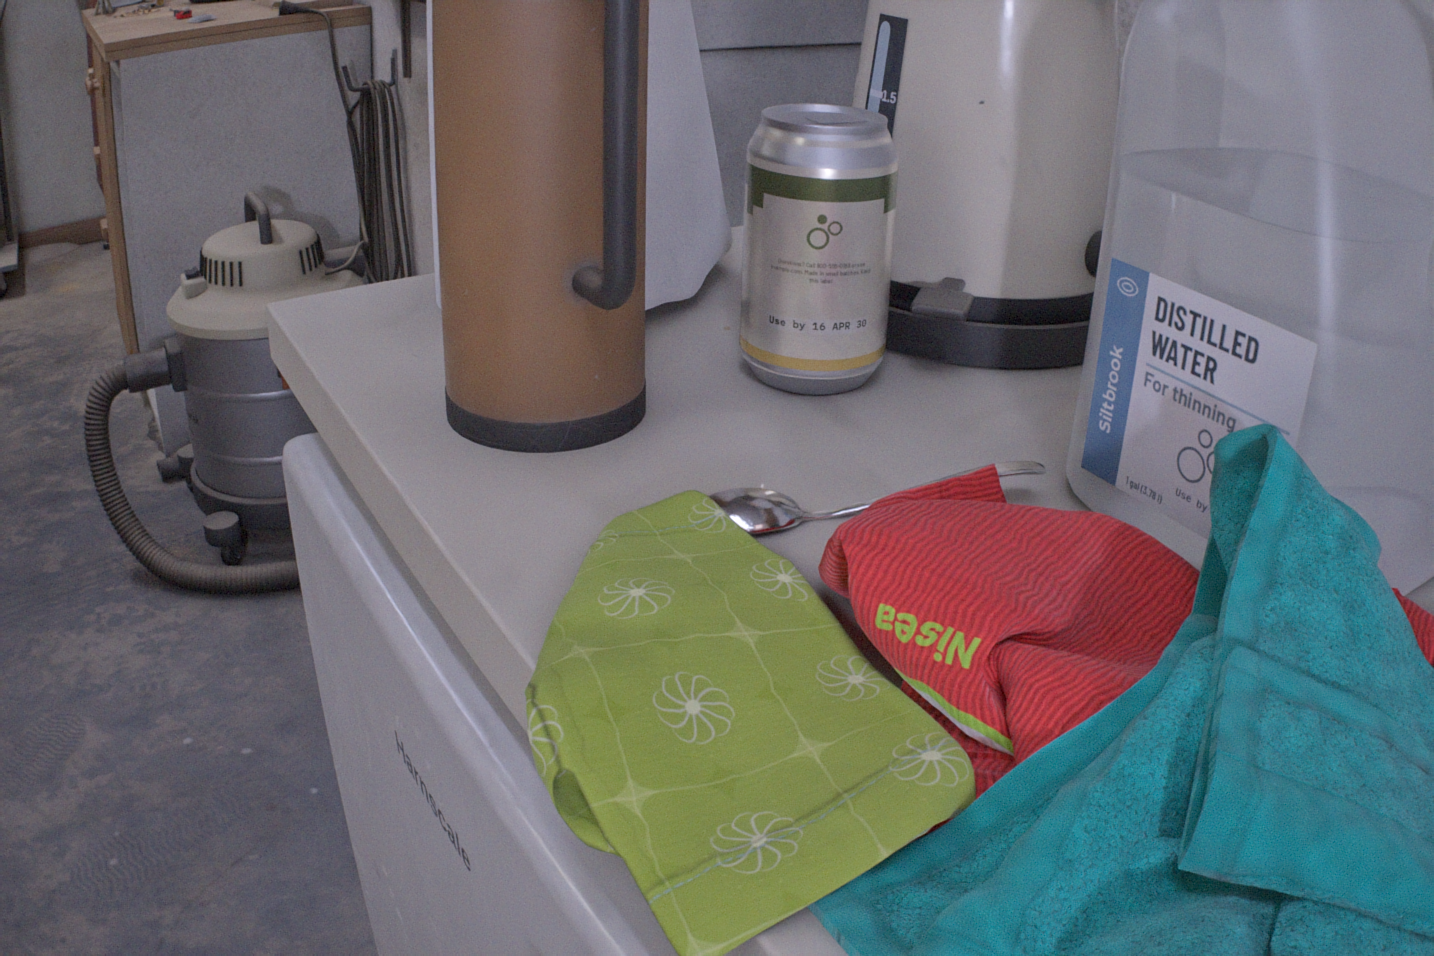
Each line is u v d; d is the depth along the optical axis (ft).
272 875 4.673
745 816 0.996
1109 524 1.281
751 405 1.779
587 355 1.587
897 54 1.870
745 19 6.212
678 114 1.978
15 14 11.371
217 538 6.596
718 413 1.751
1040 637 1.116
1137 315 1.350
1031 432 1.726
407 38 6.865
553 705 1.038
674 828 0.981
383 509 1.611
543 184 1.468
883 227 1.721
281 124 7.450
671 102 1.954
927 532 1.158
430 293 2.193
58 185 12.485
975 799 0.989
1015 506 1.252
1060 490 1.568
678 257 2.056
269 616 6.399
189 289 6.455
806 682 1.138
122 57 6.683
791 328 1.754
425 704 1.527
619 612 1.186
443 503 1.492
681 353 1.952
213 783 5.150
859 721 1.083
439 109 1.486
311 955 4.302
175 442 7.895
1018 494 1.555
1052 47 1.783
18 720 5.376
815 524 1.474
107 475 6.477
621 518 1.420
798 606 1.239
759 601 1.231
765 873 0.928
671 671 1.106
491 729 1.433
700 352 1.958
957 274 1.915
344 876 4.716
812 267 1.707
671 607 1.187
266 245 6.435
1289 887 0.812
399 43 7.054
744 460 1.621
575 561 1.382
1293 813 0.824
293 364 1.994
